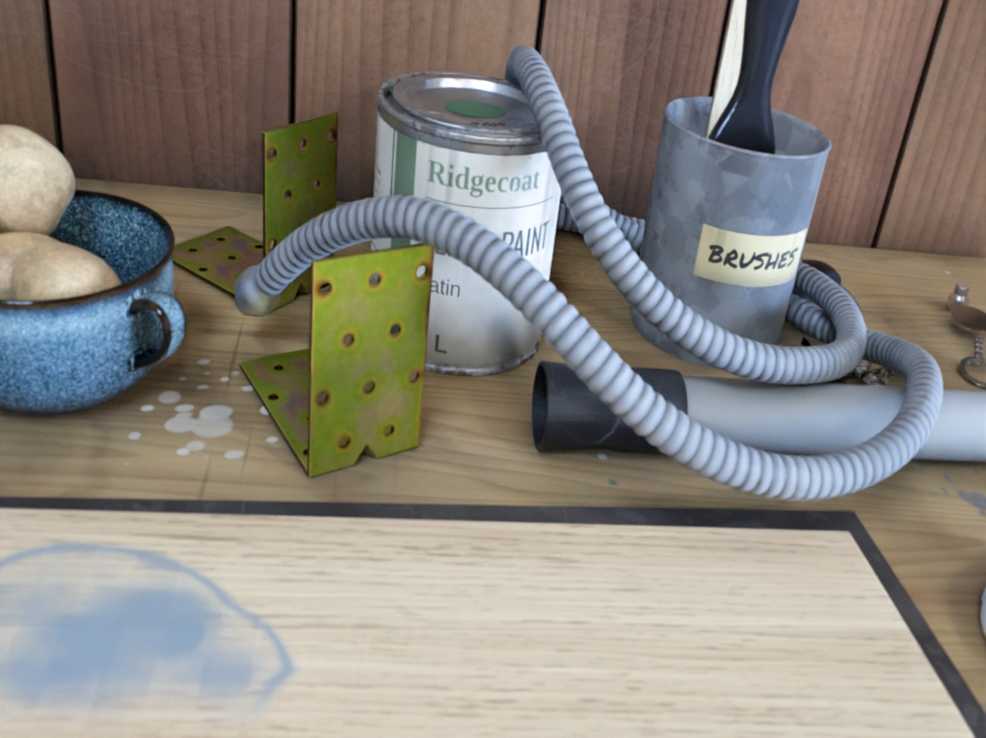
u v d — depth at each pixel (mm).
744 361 464
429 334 523
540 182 500
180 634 325
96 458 434
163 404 475
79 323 425
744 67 526
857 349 519
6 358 421
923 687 350
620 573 379
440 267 505
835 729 328
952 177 760
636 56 692
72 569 344
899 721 335
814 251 754
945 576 443
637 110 710
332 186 573
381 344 431
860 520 470
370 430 449
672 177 553
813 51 704
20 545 350
